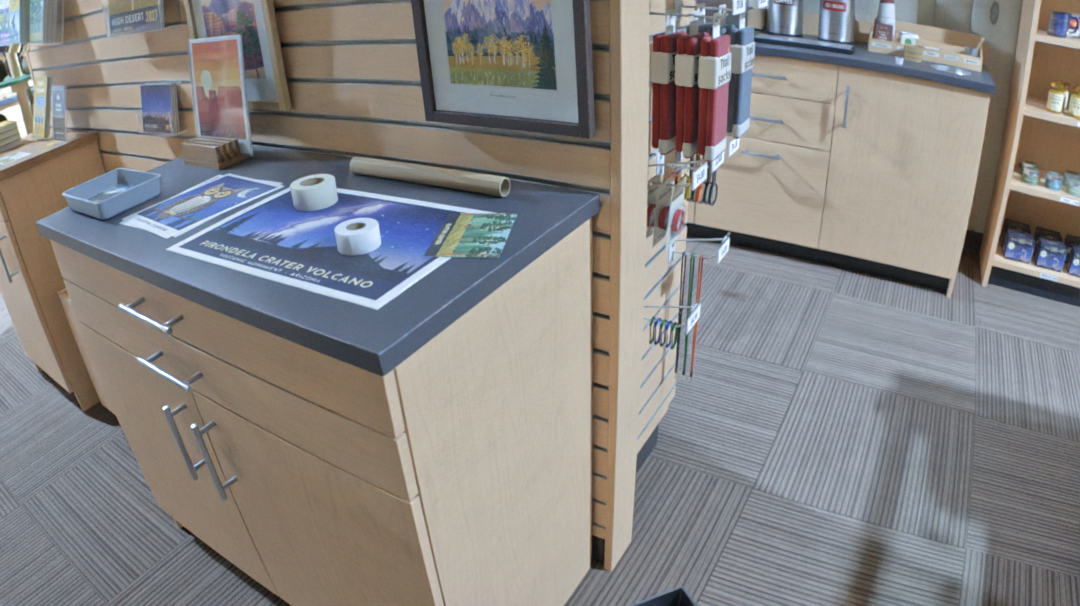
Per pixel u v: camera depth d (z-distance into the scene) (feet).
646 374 5.167
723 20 4.035
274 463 3.332
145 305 3.379
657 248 4.740
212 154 4.345
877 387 6.782
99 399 7.015
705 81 3.568
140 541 5.212
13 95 11.161
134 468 6.044
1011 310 7.976
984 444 5.837
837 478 5.688
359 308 2.602
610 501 4.633
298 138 4.604
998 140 8.624
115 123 5.976
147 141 5.756
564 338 3.694
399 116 4.042
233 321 2.880
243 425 3.328
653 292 4.873
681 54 3.580
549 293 3.423
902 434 6.106
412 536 2.910
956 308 8.093
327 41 4.113
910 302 8.278
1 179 5.400
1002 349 7.210
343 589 3.676
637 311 4.108
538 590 4.245
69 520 5.353
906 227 8.211
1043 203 8.548
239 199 3.792
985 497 5.238
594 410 4.329
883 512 5.272
